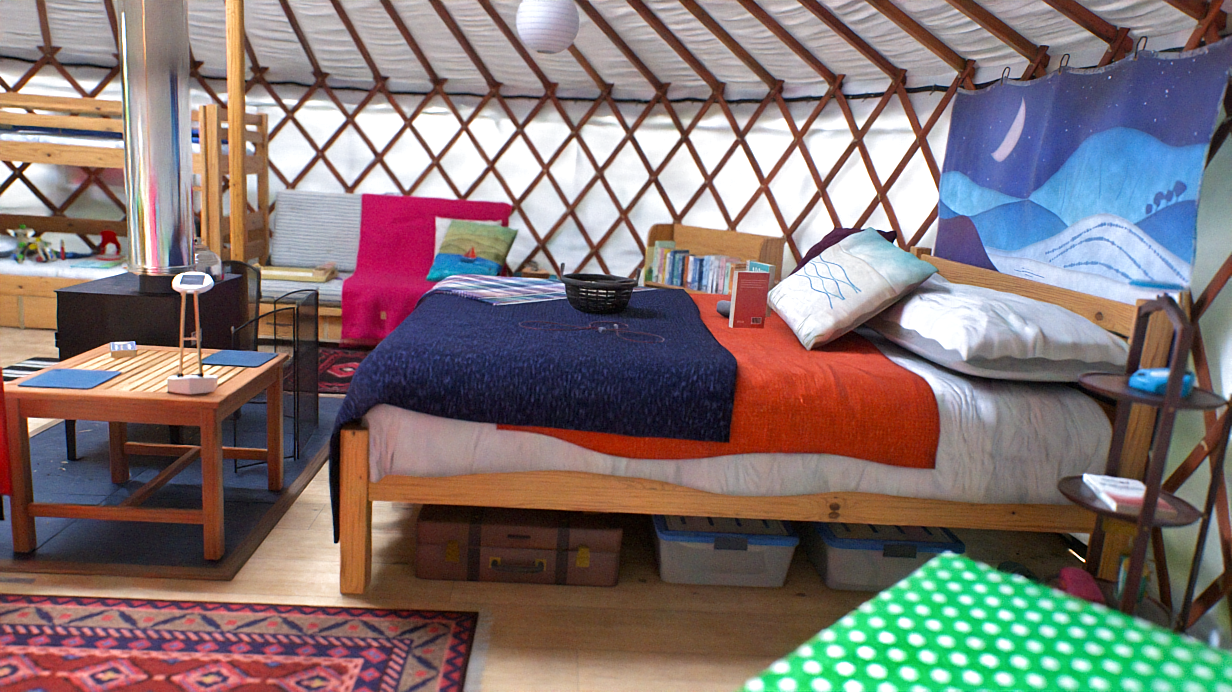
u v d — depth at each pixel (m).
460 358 2.035
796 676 1.004
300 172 5.924
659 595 2.211
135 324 2.735
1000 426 2.077
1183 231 2.047
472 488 2.081
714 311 2.961
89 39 5.340
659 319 2.673
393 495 2.076
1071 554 2.648
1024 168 2.802
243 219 3.607
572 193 5.571
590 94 5.393
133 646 1.823
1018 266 2.807
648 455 2.051
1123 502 1.778
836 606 2.218
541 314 2.615
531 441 2.043
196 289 2.154
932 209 3.610
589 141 5.444
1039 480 2.106
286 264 5.087
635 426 1.990
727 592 2.253
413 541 2.422
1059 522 2.174
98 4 5.031
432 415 1.975
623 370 2.048
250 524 2.435
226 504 2.559
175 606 1.983
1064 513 2.169
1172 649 1.126
